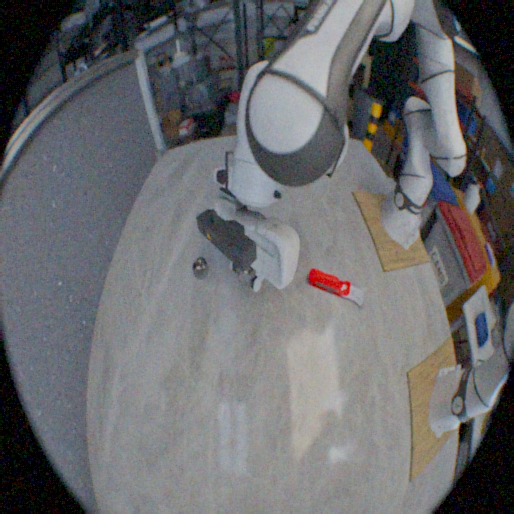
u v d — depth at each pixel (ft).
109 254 1.563
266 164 0.463
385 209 1.654
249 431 0.890
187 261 1.571
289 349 1.170
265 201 0.841
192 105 8.086
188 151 2.690
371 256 1.516
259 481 0.691
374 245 1.569
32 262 0.390
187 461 0.737
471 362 0.856
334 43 0.265
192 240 1.692
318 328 1.231
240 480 0.694
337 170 2.235
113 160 1.532
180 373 1.080
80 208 1.046
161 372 1.069
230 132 9.731
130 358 1.090
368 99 7.310
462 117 1.445
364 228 1.696
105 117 1.209
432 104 0.580
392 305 1.244
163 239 1.721
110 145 1.422
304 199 1.923
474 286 1.766
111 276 1.499
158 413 0.900
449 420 0.360
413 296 1.250
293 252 0.870
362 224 1.725
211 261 1.562
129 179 1.936
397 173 5.863
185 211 1.912
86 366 0.912
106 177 1.440
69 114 0.614
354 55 0.262
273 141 0.394
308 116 0.337
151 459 0.681
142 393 0.958
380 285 1.355
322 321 1.255
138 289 1.425
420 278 1.333
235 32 8.104
